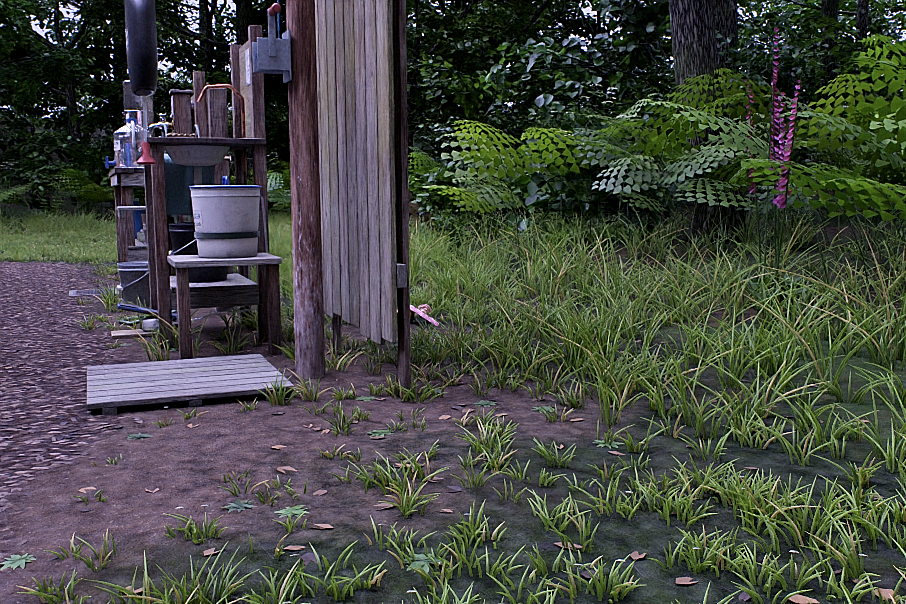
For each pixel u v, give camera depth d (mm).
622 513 1728
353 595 1411
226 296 3749
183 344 3370
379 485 1861
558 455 2145
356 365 3279
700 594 1407
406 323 2720
